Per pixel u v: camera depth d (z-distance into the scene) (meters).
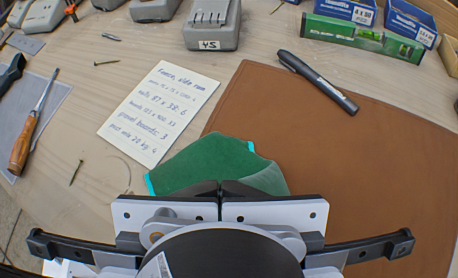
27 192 0.308
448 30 0.389
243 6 0.468
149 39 0.440
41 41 0.499
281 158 0.307
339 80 0.361
